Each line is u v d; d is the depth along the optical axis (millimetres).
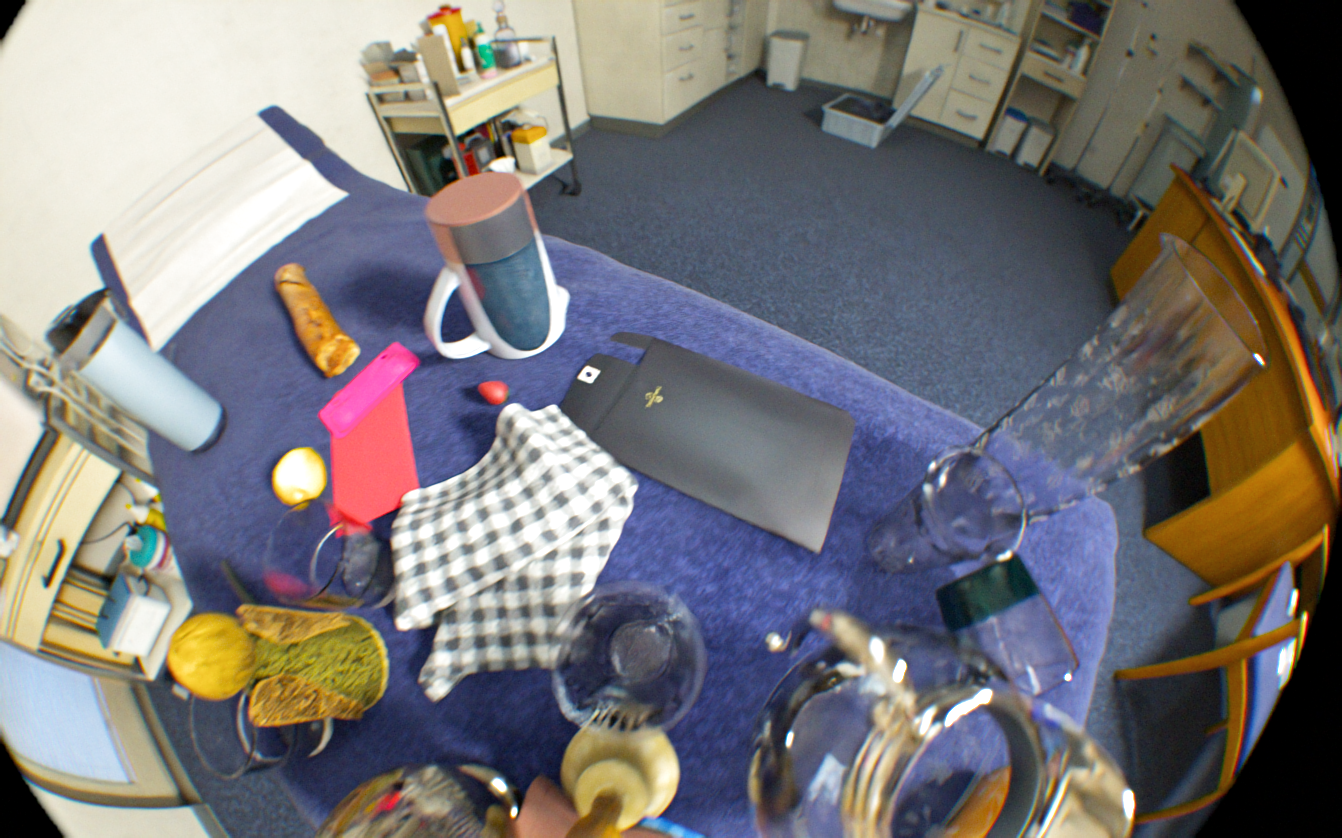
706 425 366
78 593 548
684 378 398
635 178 1913
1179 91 955
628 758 199
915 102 1740
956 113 2038
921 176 1886
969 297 1326
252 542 327
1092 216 1735
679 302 468
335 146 1197
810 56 2637
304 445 393
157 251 595
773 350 421
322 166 798
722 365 409
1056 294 1324
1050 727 85
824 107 2098
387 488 355
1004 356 1157
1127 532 752
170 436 342
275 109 812
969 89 1870
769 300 1359
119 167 594
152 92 579
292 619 216
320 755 219
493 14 1425
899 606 268
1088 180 1942
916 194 1766
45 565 332
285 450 390
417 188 1523
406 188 1548
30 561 291
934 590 267
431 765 172
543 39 1281
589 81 2087
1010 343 1188
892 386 394
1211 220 608
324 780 207
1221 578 494
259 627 186
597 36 1831
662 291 481
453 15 1143
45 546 338
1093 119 1634
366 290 539
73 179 474
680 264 1495
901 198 1740
